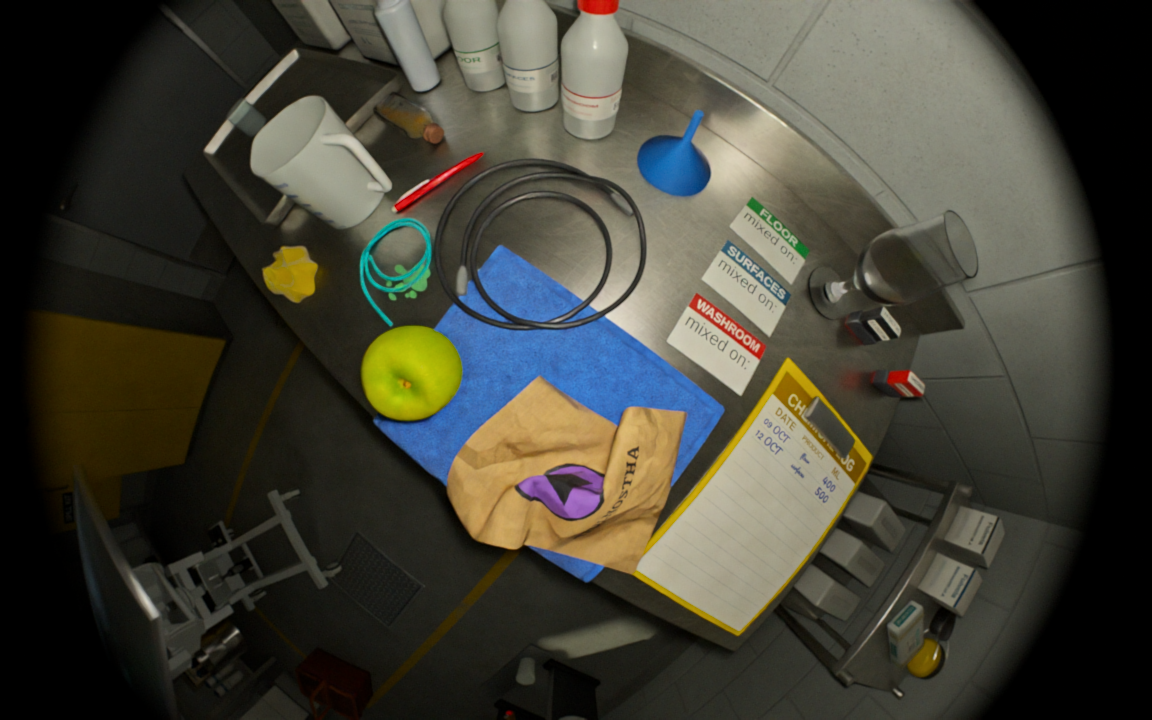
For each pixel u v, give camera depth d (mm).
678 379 316
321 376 1222
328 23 296
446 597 1160
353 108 344
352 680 1012
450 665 1131
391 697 1106
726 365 320
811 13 137
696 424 313
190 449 1175
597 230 330
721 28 209
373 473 1196
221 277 1232
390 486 1192
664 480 287
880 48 121
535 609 1157
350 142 214
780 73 216
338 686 931
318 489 1189
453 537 1179
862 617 551
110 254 538
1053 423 157
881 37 112
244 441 1201
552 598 1161
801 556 302
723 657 868
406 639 1140
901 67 120
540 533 285
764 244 329
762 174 336
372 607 1149
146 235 682
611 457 252
